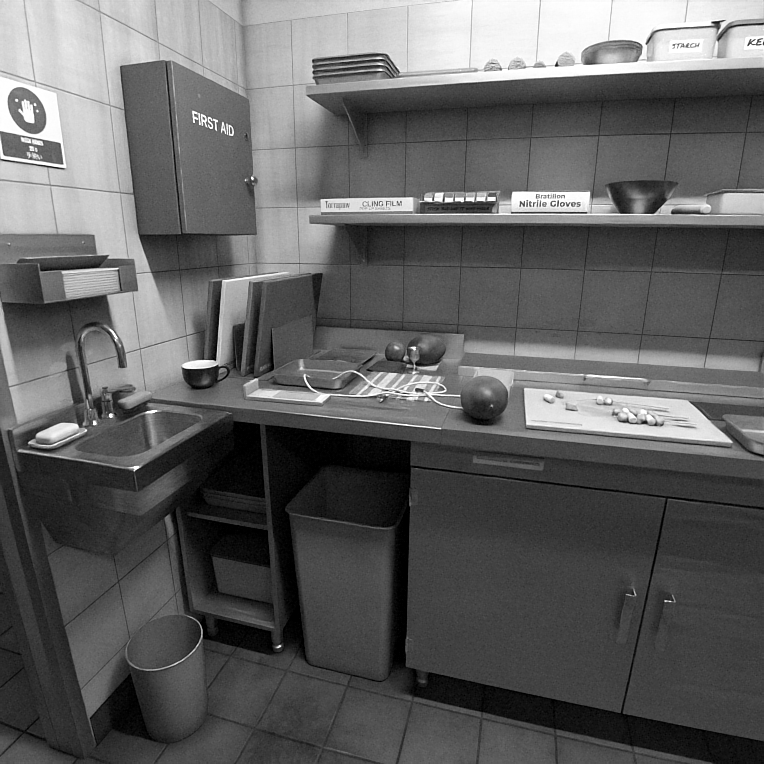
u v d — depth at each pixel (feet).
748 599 3.487
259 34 5.360
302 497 4.814
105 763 3.983
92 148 3.650
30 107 3.136
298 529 4.478
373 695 4.670
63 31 3.313
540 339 5.461
